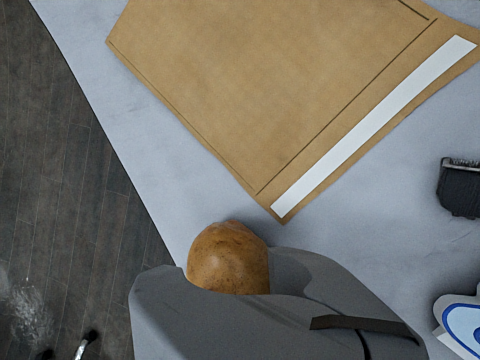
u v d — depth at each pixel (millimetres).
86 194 1412
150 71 257
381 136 203
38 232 1548
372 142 205
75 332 1503
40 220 1536
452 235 194
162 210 273
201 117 243
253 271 184
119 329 1400
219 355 68
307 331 75
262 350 69
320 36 207
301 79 214
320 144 216
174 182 266
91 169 1389
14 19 1471
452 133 190
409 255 203
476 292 193
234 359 67
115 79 280
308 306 87
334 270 111
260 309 87
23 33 1465
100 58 285
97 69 287
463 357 191
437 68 189
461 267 194
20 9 1452
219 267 183
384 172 205
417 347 68
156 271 141
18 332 1638
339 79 205
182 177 263
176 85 248
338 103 209
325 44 206
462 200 181
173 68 248
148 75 259
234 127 233
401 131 199
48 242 1527
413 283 204
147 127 272
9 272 1642
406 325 74
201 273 187
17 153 1558
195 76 241
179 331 79
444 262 197
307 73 212
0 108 1569
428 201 197
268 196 233
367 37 197
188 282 111
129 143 280
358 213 213
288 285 138
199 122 245
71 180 1439
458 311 186
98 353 1457
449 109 190
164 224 273
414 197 199
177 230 269
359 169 210
